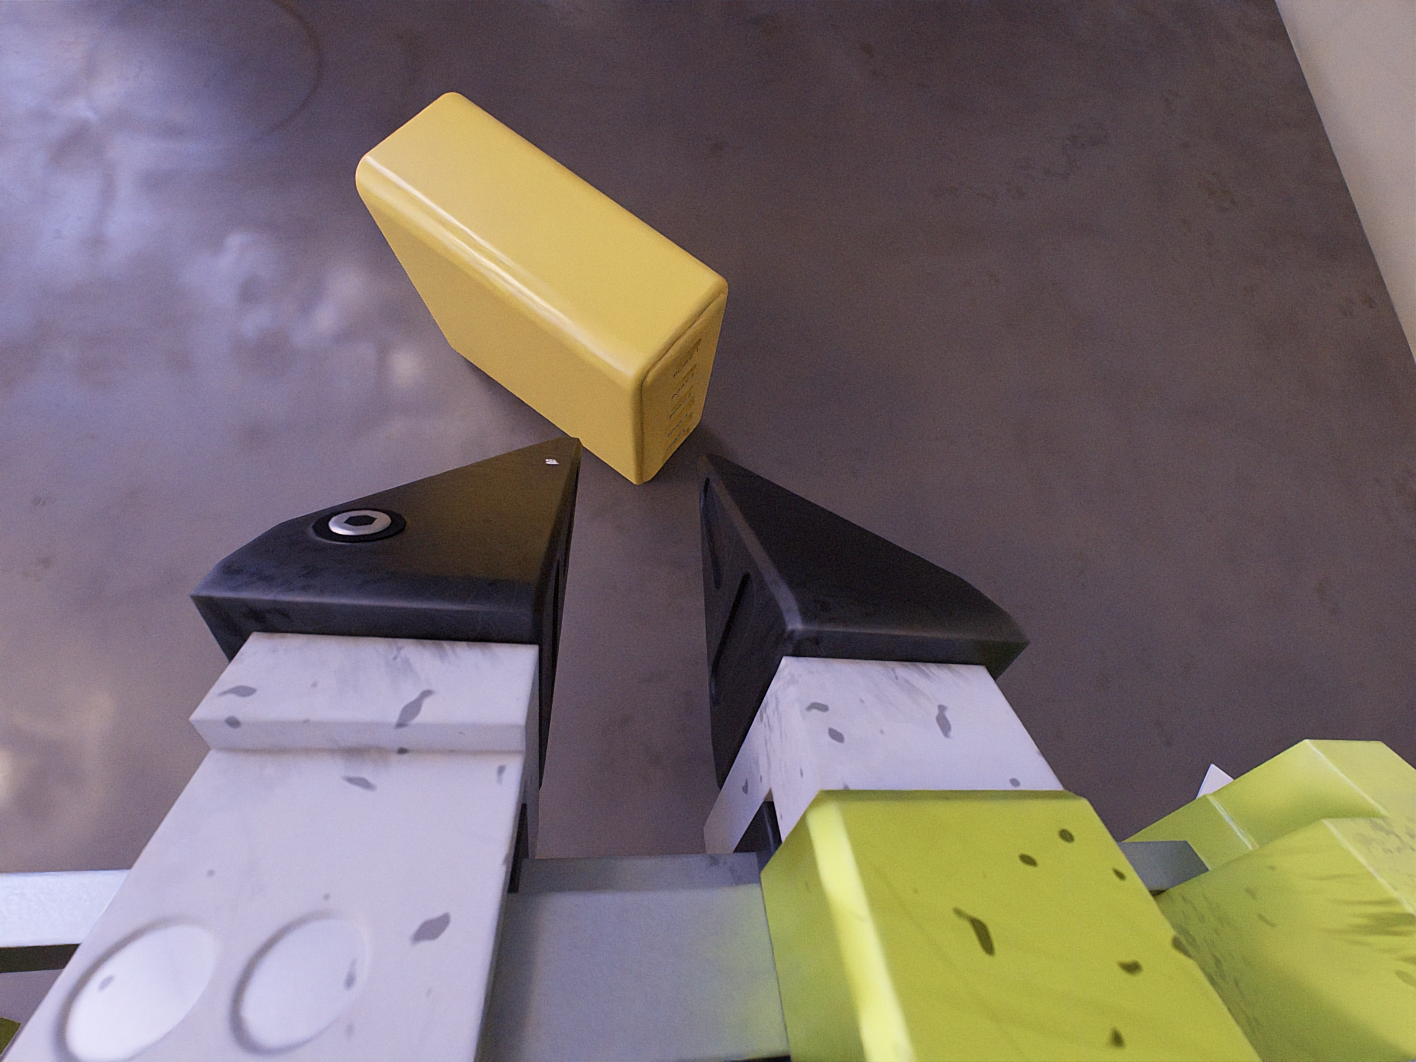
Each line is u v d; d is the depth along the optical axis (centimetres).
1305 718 15.1
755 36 19.8
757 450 15.6
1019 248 18.4
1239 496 16.8
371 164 9.8
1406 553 16.8
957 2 21.2
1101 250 18.7
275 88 17.2
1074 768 14.2
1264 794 5.8
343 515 5.2
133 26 17.3
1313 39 23.6
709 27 19.7
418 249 10.5
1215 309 18.5
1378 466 17.5
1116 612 15.4
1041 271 18.3
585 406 11.9
